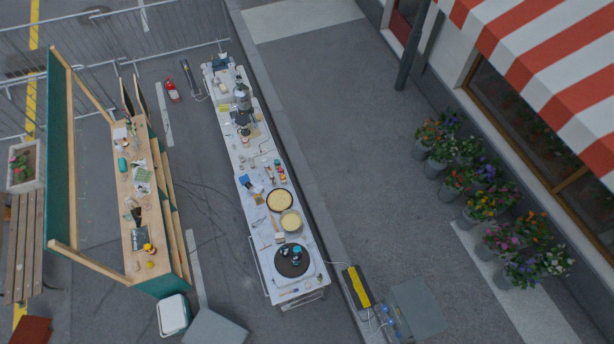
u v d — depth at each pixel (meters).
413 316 2.994
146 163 4.161
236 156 4.417
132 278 3.463
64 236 2.628
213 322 3.708
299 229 3.753
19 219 4.321
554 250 3.714
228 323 3.701
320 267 3.539
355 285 4.135
